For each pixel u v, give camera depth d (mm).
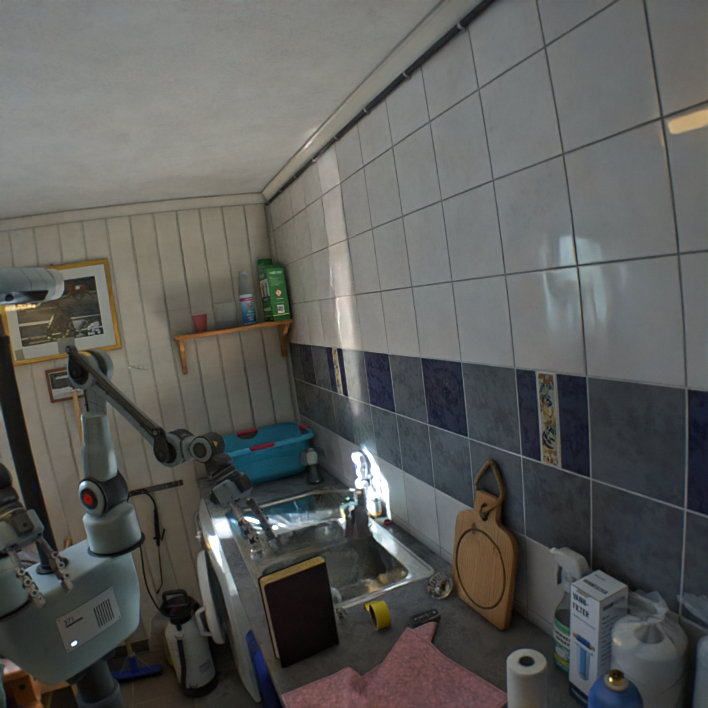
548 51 785
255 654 1829
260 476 2349
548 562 1022
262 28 987
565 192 826
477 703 879
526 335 992
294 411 2742
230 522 1946
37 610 1056
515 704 669
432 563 1453
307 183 2017
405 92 1229
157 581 2496
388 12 985
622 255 742
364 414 1871
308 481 2289
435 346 1328
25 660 1029
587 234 801
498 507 1138
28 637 1037
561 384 921
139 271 2389
